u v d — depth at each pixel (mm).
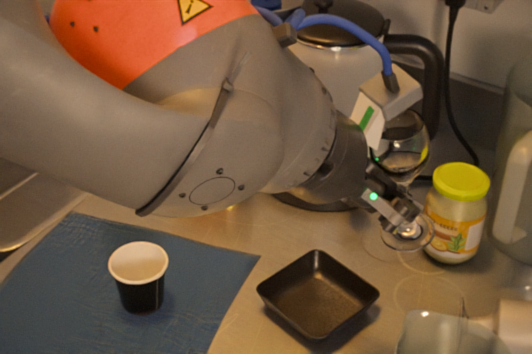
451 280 932
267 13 558
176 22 475
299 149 566
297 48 939
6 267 945
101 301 903
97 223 1004
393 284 927
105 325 876
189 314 888
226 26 487
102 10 483
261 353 848
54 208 1369
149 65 474
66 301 903
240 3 508
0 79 416
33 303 900
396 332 871
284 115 536
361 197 656
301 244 978
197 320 881
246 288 921
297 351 850
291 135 554
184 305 898
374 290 887
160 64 473
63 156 447
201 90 471
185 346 853
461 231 907
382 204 655
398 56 1150
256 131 476
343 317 885
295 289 917
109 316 886
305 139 566
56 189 1408
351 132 631
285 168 571
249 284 926
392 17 1131
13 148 446
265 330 873
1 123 431
